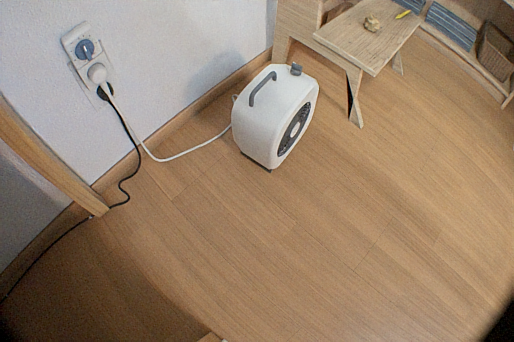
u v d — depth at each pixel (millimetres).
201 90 856
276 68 673
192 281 635
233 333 562
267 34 918
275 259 661
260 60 966
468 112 873
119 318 571
